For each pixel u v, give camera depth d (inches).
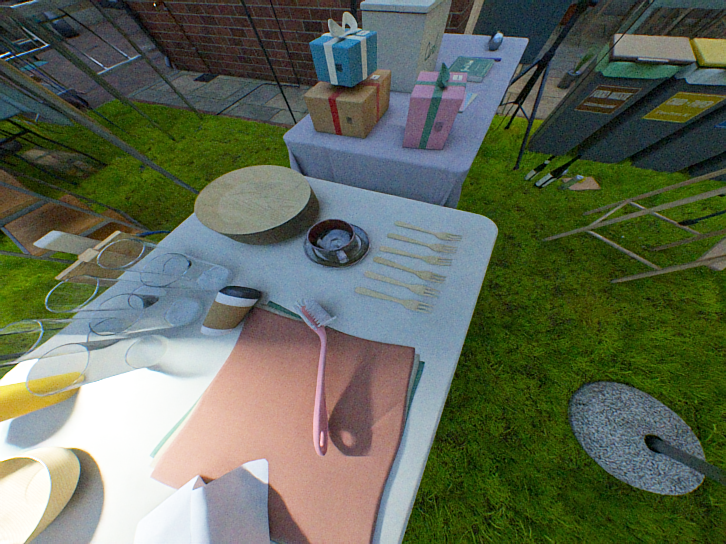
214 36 78.16
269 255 15.09
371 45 15.91
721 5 49.31
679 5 51.03
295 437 10.05
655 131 45.63
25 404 9.68
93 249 18.28
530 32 76.28
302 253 15.04
